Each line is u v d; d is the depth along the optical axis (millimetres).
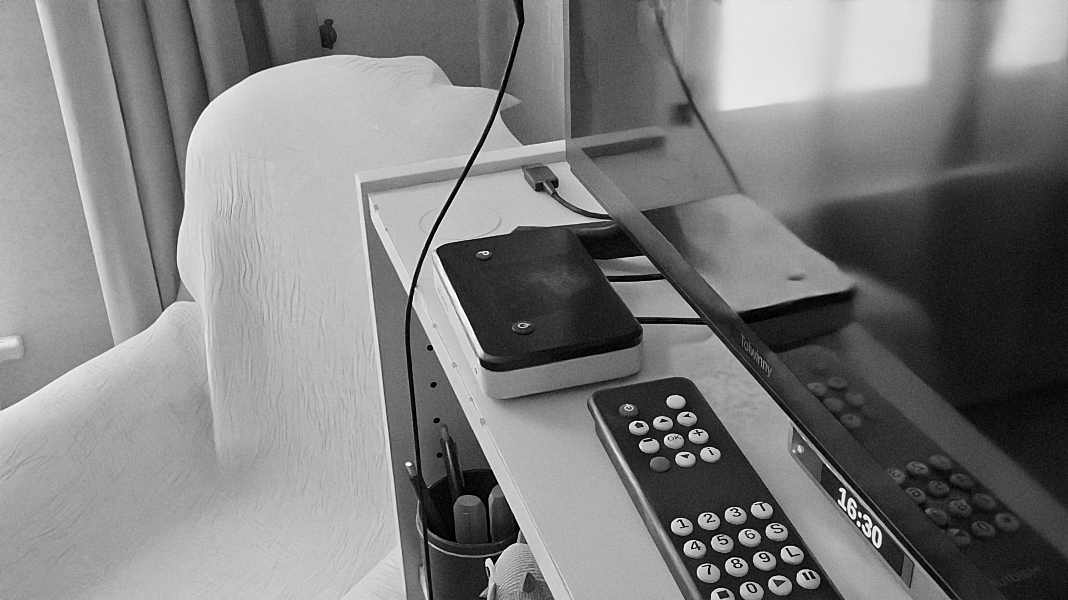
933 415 393
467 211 769
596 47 636
